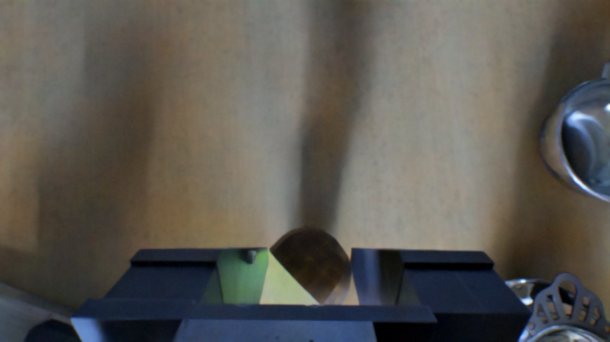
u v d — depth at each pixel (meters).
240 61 0.204
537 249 0.192
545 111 0.202
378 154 0.198
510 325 0.060
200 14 0.207
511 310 0.059
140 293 0.064
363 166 0.197
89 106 0.200
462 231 0.193
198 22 0.207
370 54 0.205
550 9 0.210
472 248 0.192
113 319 0.054
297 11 0.208
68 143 0.197
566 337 0.170
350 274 0.150
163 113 0.199
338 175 0.196
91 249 0.189
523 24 0.209
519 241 0.192
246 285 0.107
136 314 0.055
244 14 0.208
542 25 0.209
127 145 0.197
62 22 0.206
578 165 0.197
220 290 0.076
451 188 0.196
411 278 0.068
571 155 0.197
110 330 0.056
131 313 0.055
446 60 0.205
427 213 0.194
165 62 0.203
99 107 0.200
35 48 0.204
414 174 0.196
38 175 0.194
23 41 0.204
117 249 0.189
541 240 0.192
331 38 0.206
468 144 0.199
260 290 0.137
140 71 0.203
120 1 0.208
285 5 0.209
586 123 0.200
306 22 0.208
